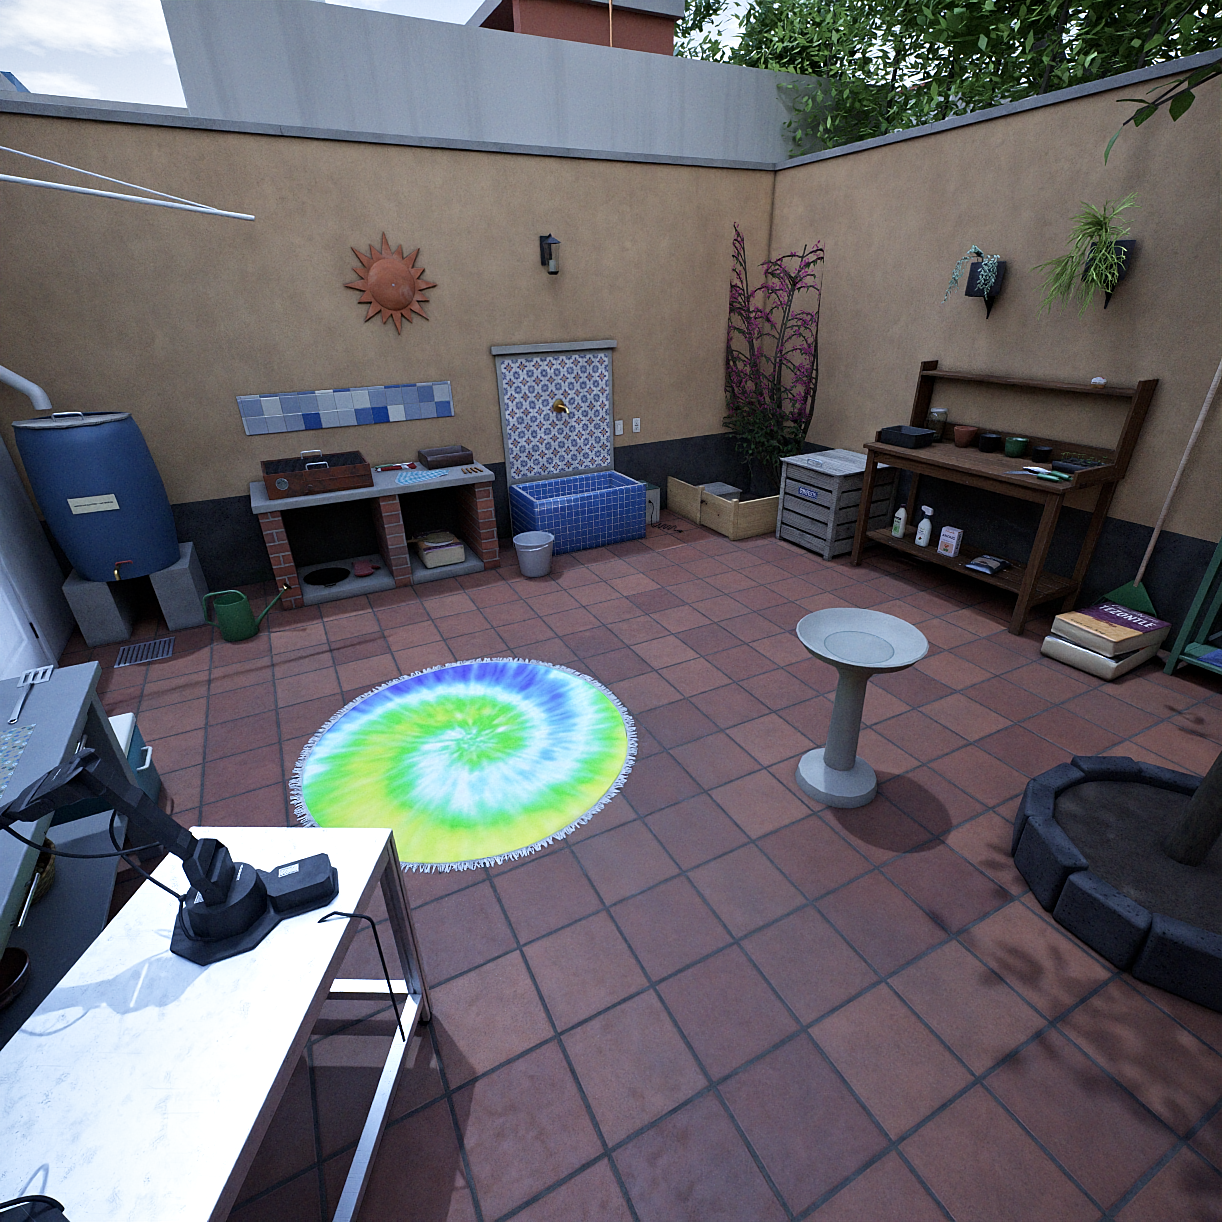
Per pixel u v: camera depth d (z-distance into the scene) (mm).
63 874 2028
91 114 3359
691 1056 1719
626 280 4973
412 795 2622
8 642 3162
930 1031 1768
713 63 4801
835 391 5134
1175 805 2284
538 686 3325
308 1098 1651
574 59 4386
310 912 1323
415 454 4759
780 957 1965
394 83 3999
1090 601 3813
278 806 2587
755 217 5257
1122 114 3200
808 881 2212
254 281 3936
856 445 5069
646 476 5742
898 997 1851
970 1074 1672
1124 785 2376
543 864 2298
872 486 4418
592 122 4582
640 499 5125
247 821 2517
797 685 3294
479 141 4168
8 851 1397
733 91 4944
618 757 2807
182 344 3897
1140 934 1841
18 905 1432
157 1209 905
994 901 2131
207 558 4404
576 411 5180
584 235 4703
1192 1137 1550
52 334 3625
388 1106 1518
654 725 3014
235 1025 1124
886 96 5543
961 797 2560
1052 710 3065
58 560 4036
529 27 4772
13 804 1080
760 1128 1573
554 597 4294
